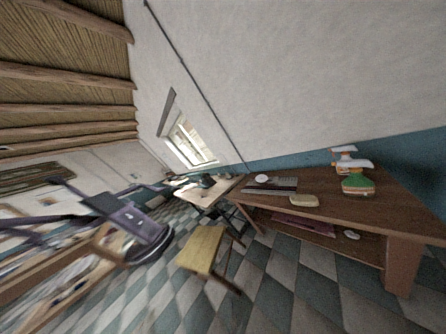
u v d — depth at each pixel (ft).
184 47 2.309
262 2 1.398
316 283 1.997
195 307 2.336
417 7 0.962
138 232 3.910
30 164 6.638
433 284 1.561
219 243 2.371
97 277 3.671
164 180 11.055
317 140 2.071
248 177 3.448
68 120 5.007
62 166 7.420
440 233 0.790
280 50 1.583
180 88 3.132
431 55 1.055
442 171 1.483
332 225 2.116
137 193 9.988
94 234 3.904
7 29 2.196
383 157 1.717
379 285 1.723
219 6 1.631
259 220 3.021
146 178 10.650
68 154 7.668
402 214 0.986
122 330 2.444
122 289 3.438
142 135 8.555
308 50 1.444
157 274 3.468
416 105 1.271
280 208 1.647
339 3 1.137
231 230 4.030
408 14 0.998
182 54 2.435
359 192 1.273
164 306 2.569
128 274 3.928
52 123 4.838
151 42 2.673
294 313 1.781
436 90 1.151
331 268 2.105
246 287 2.325
